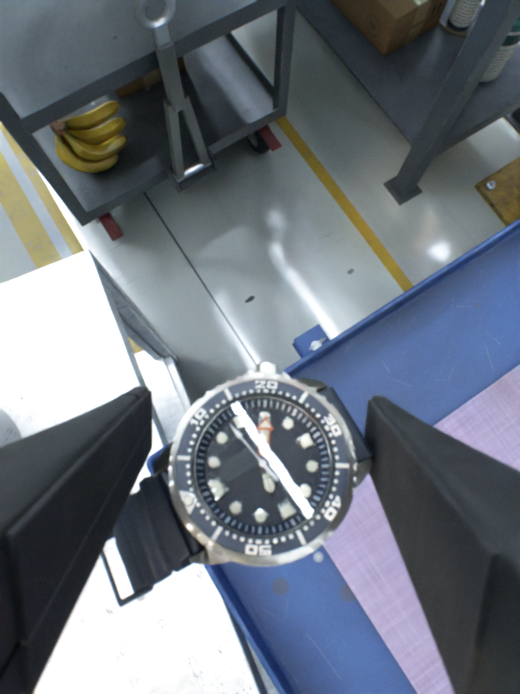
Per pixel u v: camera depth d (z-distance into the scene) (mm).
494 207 1356
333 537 358
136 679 491
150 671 493
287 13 928
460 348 397
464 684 60
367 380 389
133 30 876
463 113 1208
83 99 833
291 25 963
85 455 79
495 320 403
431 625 73
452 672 64
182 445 105
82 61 858
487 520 61
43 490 66
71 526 72
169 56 803
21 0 891
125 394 115
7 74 850
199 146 1079
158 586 513
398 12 1133
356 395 386
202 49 1272
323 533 97
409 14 1145
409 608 347
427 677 337
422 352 396
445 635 67
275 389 111
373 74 1232
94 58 860
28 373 565
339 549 356
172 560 104
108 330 579
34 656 60
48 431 86
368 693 336
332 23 1269
